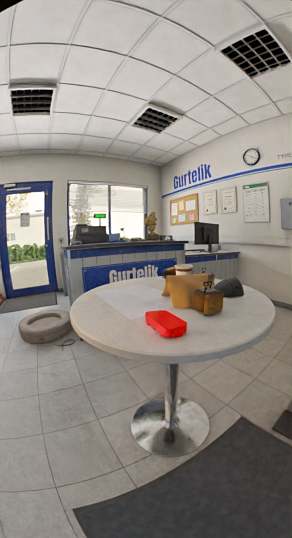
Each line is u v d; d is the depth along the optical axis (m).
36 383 0.960
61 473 0.397
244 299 0.527
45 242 3.086
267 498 0.238
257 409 0.761
